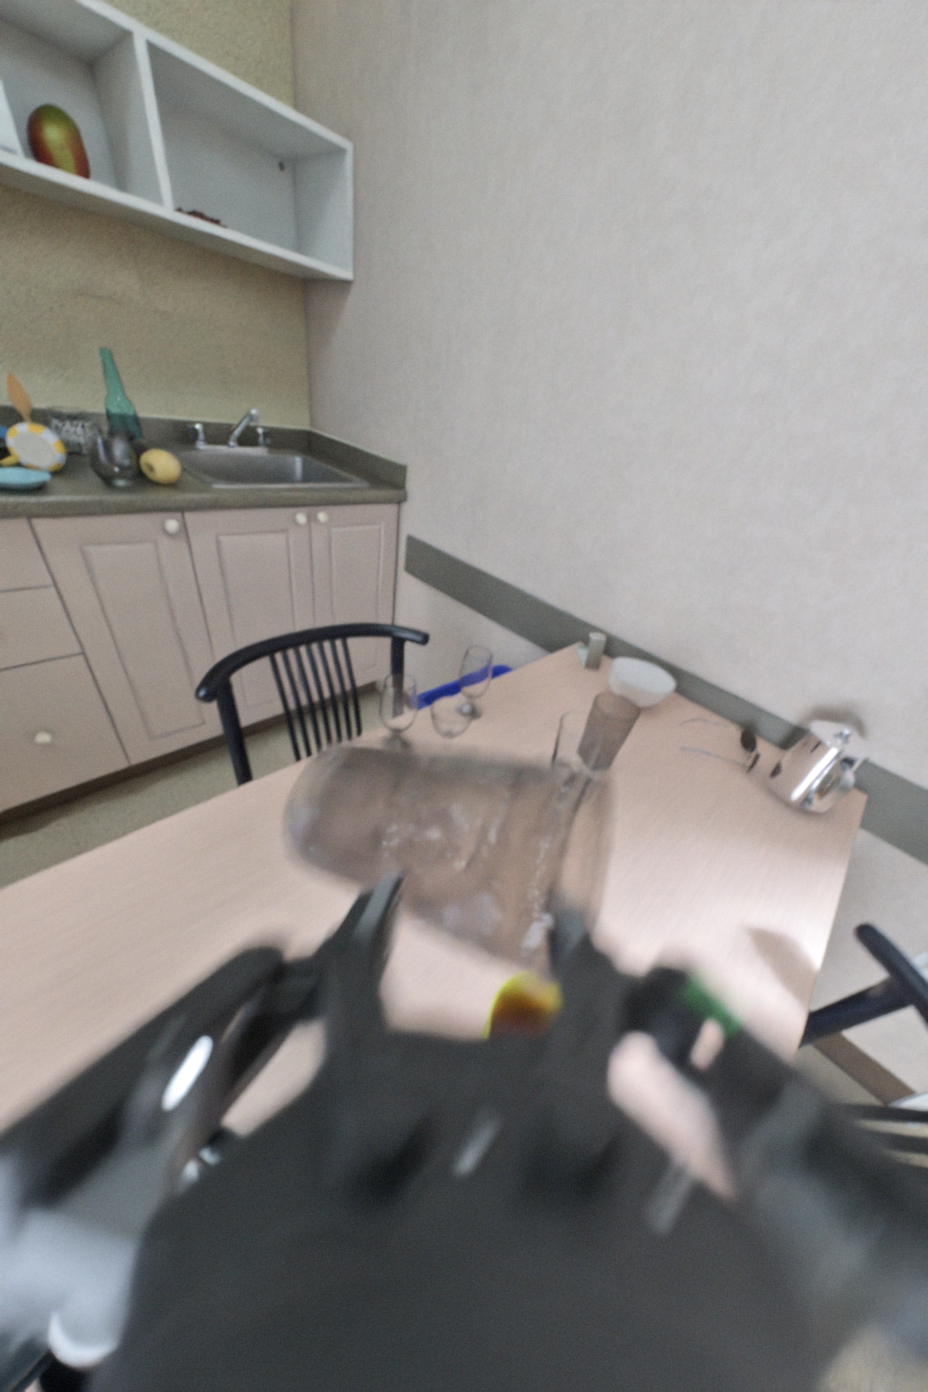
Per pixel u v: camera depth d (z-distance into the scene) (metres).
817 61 0.641
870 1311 0.057
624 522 1.054
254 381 1.581
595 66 0.812
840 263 0.691
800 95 0.662
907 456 0.710
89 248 1.178
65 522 0.974
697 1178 0.061
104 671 1.177
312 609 1.532
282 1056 0.409
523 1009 0.414
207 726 1.477
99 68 1.021
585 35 0.807
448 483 1.389
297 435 1.753
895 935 0.953
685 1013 0.098
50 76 1.011
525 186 0.958
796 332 0.749
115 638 1.160
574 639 1.245
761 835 0.741
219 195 1.287
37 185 0.987
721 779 0.844
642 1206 0.057
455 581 1.493
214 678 0.733
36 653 1.056
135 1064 0.073
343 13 1.108
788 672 0.925
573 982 0.093
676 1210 0.057
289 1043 0.417
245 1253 0.050
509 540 1.302
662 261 0.840
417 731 0.810
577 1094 0.064
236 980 0.096
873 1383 0.755
